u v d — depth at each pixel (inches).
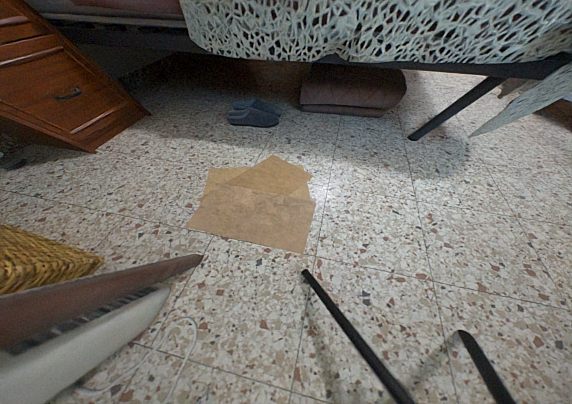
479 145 22.09
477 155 20.90
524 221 15.48
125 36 15.55
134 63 29.91
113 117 21.00
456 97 30.24
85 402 8.88
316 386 9.29
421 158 20.48
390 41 11.17
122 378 9.41
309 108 25.80
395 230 14.84
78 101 17.58
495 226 15.16
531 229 15.01
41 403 5.80
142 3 12.14
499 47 10.57
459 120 25.68
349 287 12.17
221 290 11.99
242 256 13.40
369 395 9.11
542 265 13.20
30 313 4.12
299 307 11.43
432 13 9.79
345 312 11.29
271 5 10.57
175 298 11.68
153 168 19.09
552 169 19.56
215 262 13.11
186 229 14.74
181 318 10.90
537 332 10.76
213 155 20.47
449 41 10.65
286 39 12.30
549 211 16.15
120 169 18.95
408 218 15.56
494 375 7.41
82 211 15.70
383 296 11.86
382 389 9.25
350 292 11.99
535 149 21.70
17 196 16.64
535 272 12.89
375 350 10.18
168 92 30.43
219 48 14.06
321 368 9.71
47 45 14.66
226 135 22.90
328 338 10.49
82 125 18.44
